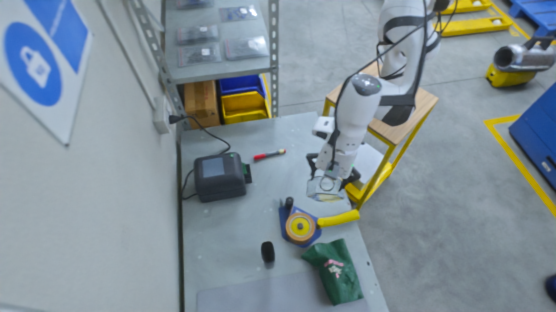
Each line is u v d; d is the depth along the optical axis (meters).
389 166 1.988
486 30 3.114
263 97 1.653
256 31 1.310
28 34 0.428
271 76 1.216
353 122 0.679
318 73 2.702
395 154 2.228
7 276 0.328
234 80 1.691
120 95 0.739
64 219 0.442
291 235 0.985
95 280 0.496
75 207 0.474
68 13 0.550
